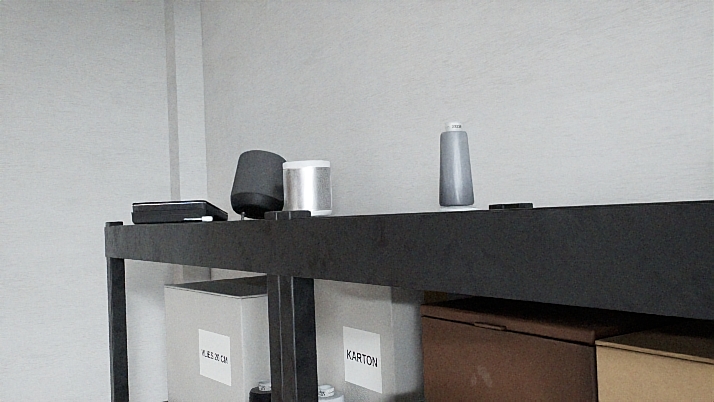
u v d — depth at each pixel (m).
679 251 0.434
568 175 1.099
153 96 2.385
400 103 1.461
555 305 0.821
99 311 2.251
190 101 2.356
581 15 1.072
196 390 1.498
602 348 0.592
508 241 0.556
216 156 2.305
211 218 1.311
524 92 1.172
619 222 0.470
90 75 2.267
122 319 1.624
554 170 1.122
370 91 1.552
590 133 1.063
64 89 2.218
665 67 0.957
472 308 0.824
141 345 2.324
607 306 0.479
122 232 1.511
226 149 2.234
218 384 1.408
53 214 2.183
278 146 1.930
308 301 0.882
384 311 1.123
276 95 1.934
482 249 0.581
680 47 0.938
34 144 2.160
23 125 2.145
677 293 0.436
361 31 1.577
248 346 1.329
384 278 0.699
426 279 0.643
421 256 0.649
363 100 1.576
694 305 0.427
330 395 1.165
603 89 1.042
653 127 0.974
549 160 1.130
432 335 0.864
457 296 1.183
